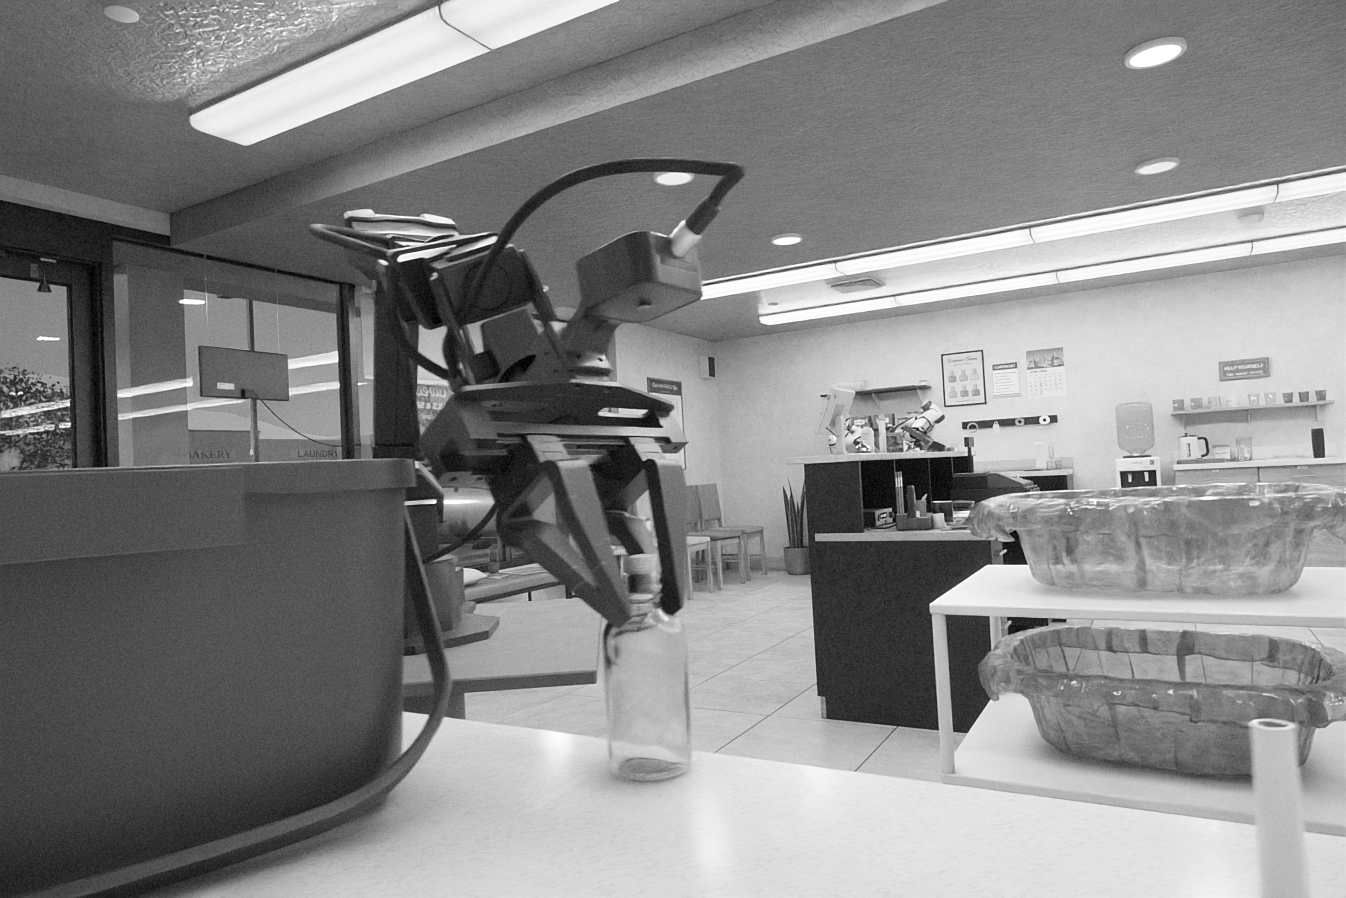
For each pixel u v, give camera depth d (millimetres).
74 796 301
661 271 379
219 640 328
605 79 2797
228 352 4383
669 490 429
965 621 3202
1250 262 6463
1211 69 2740
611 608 384
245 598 333
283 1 2362
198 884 307
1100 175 3737
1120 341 7100
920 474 4513
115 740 308
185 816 321
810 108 2875
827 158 3352
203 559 325
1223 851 290
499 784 392
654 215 3970
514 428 388
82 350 3835
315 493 349
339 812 329
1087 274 6308
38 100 2860
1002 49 2530
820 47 2459
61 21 2401
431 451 384
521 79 2895
